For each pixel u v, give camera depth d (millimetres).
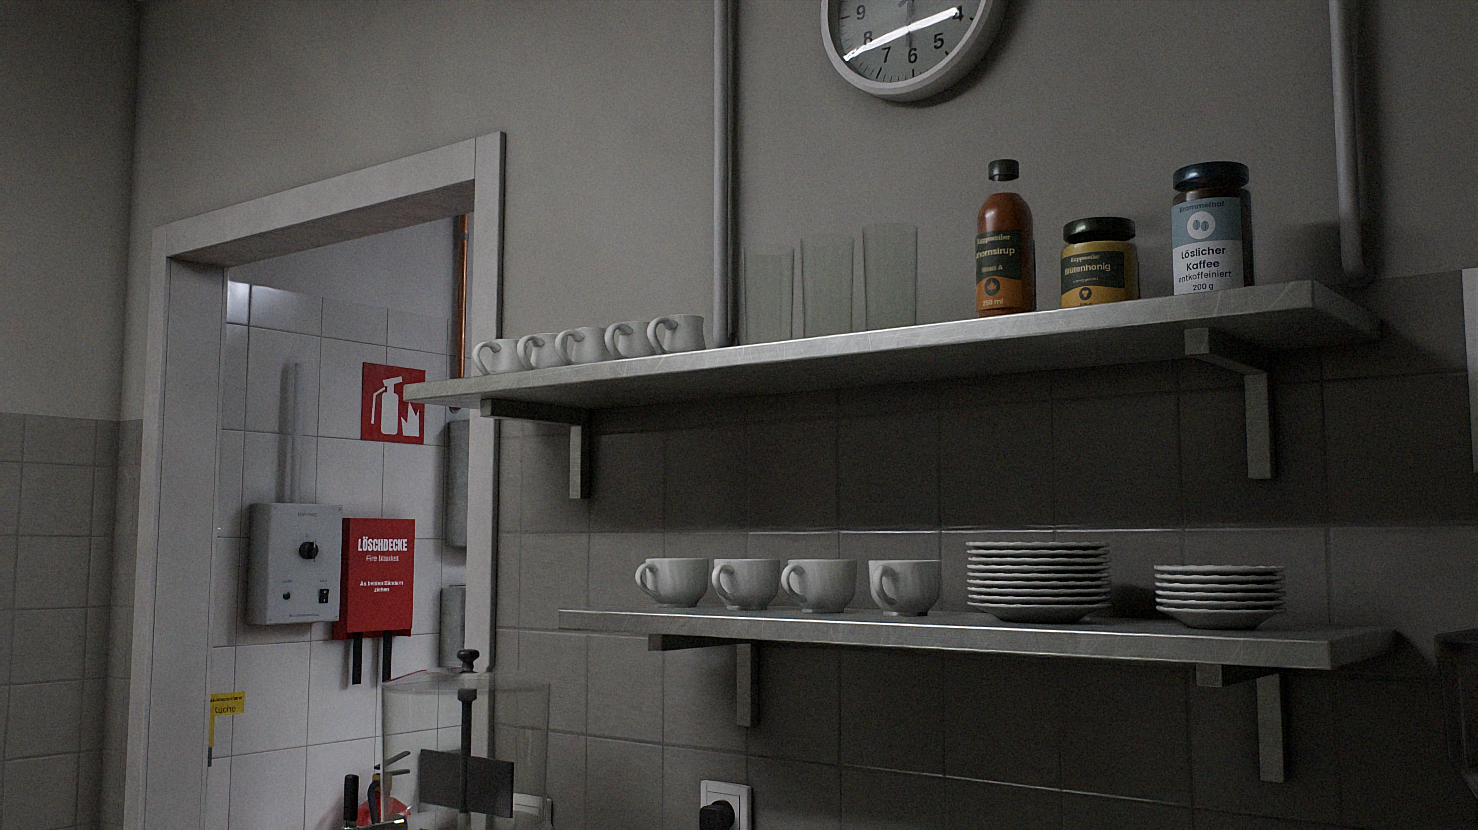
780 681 1767
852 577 1583
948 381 1650
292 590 3108
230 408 3109
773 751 1764
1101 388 1527
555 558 2044
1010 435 1592
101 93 2913
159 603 2753
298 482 3188
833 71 1798
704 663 1848
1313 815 1349
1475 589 1278
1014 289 1454
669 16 1994
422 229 3593
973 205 1649
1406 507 1321
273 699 3148
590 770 1962
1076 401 1544
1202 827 1416
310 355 3290
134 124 2968
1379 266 1355
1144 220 1512
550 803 2001
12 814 2671
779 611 1619
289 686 3184
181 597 2791
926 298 1679
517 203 2167
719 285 1850
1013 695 1561
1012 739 1557
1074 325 1284
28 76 2791
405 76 2378
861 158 1758
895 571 1499
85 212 2868
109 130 2922
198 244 2735
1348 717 1337
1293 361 1399
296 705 3196
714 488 1864
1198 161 1480
